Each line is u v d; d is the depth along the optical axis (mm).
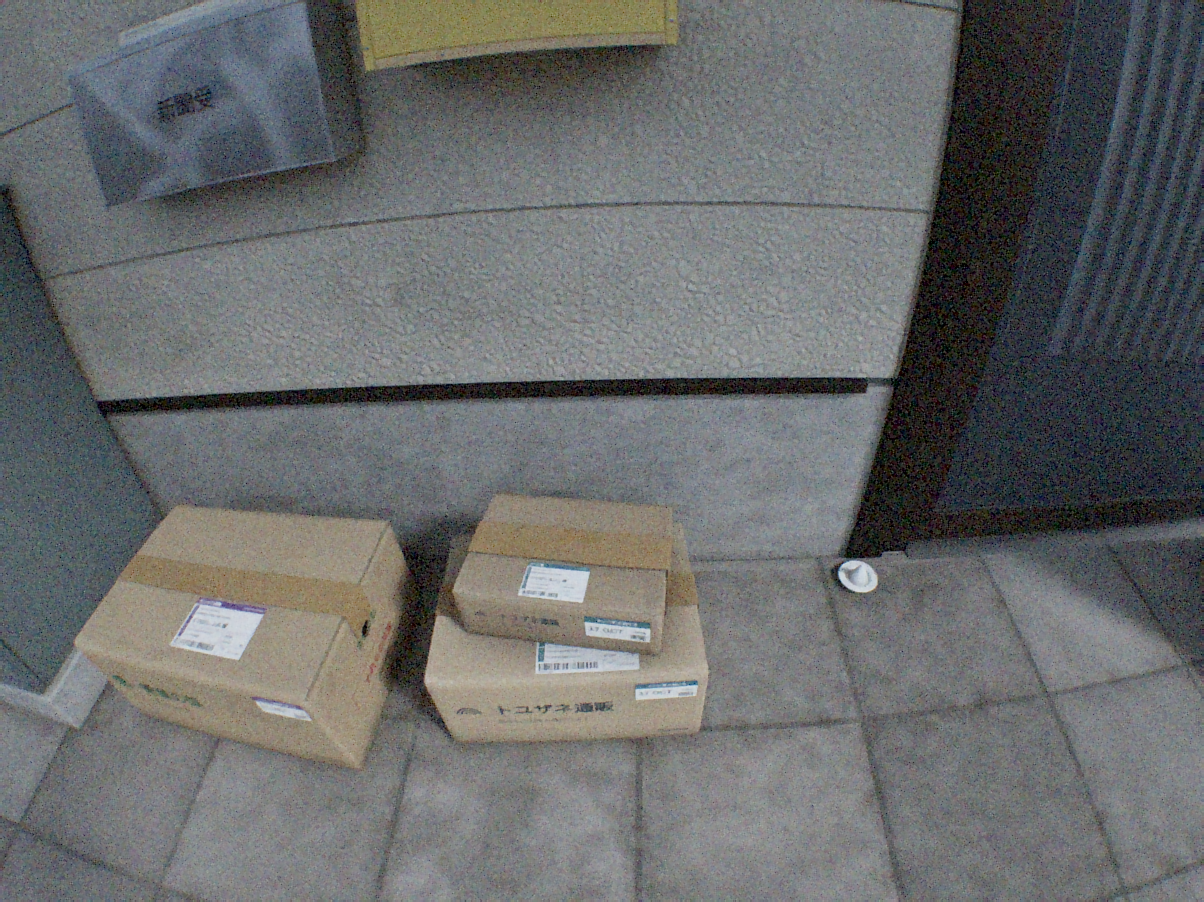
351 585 698
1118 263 660
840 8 485
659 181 608
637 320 710
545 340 731
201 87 466
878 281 662
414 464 864
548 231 647
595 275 677
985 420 800
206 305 707
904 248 635
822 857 574
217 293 696
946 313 670
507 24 407
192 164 514
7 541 612
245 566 725
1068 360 761
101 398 806
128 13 472
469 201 627
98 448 802
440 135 582
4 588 598
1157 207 578
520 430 819
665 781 669
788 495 874
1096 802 556
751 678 780
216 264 671
